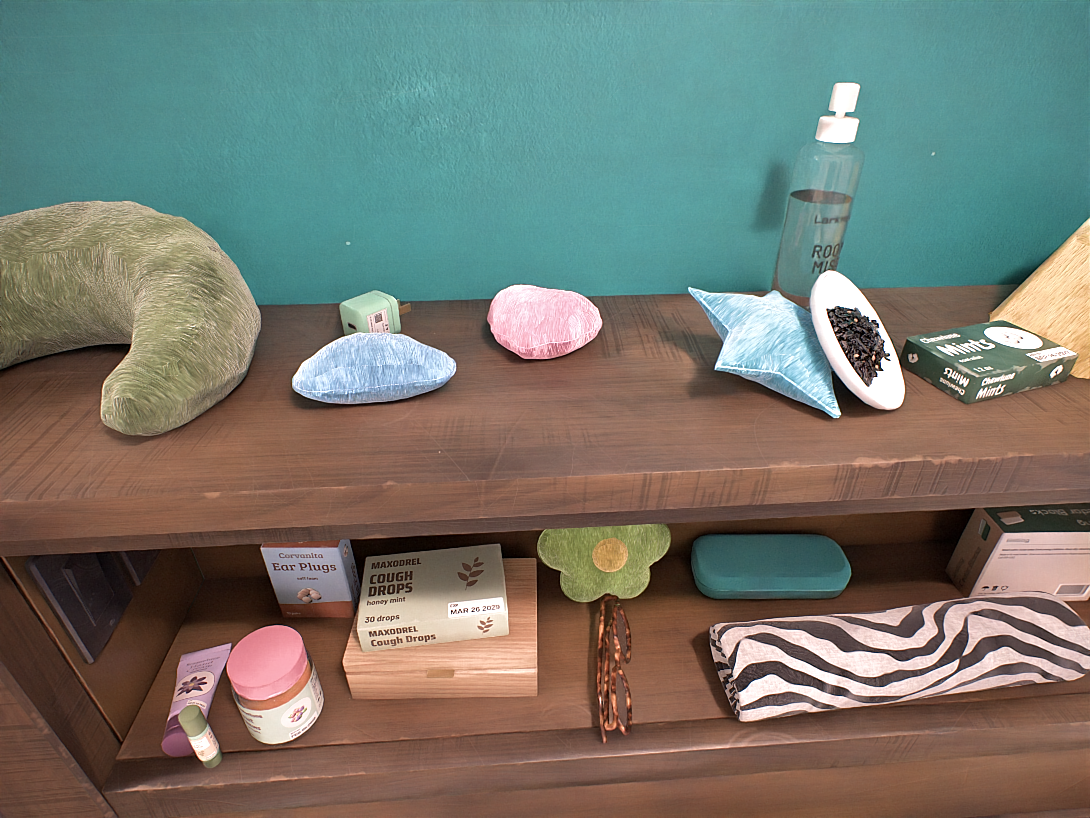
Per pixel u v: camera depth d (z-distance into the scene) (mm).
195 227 422
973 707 574
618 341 484
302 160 504
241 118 485
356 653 559
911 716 567
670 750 542
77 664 495
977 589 663
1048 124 530
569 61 480
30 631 448
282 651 526
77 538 370
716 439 377
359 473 349
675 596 682
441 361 403
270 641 534
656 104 500
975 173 548
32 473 349
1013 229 579
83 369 447
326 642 633
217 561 688
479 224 541
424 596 571
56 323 433
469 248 552
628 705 571
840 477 363
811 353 392
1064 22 489
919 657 555
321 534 382
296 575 623
